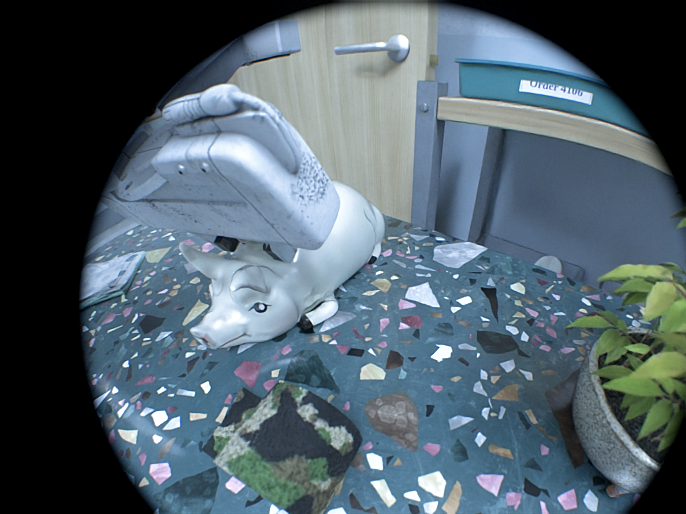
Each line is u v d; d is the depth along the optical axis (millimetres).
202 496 147
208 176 113
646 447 109
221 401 196
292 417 126
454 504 149
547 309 271
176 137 112
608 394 131
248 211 135
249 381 210
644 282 100
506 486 155
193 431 177
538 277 311
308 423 126
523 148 627
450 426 184
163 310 270
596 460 134
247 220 145
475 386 207
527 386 206
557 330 249
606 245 628
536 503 147
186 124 102
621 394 131
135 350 229
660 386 133
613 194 559
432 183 438
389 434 181
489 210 773
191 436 174
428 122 375
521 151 634
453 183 794
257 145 104
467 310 270
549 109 302
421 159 417
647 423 70
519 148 632
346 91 601
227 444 123
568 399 197
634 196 531
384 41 483
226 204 136
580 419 145
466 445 175
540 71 277
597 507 140
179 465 159
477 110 329
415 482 158
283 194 118
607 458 123
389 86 539
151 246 375
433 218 494
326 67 590
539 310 270
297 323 257
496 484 156
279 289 217
